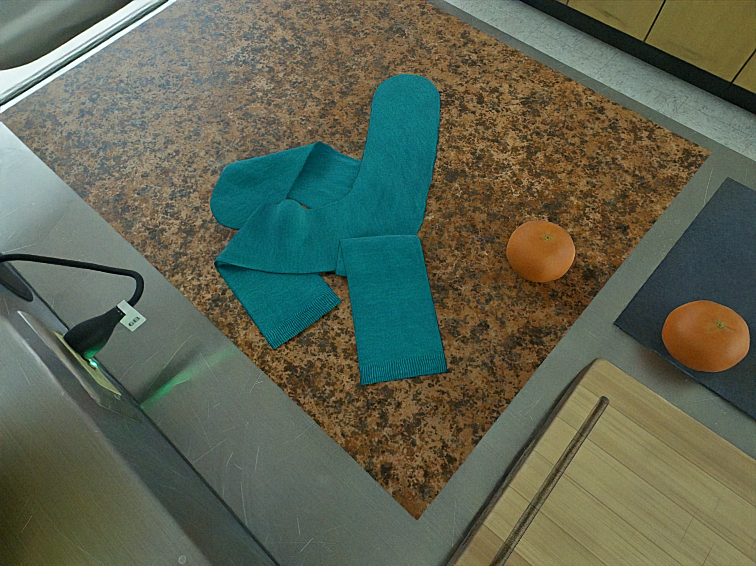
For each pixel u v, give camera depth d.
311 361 0.494
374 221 0.557
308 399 0.478
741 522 0.383
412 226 0.554
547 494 0.398
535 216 0.557
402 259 0.527
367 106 0.638
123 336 0.516
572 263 0.530
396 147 0.604
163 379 0.494
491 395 0.473
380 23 0.703
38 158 0.623
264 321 0.513
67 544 0.300
